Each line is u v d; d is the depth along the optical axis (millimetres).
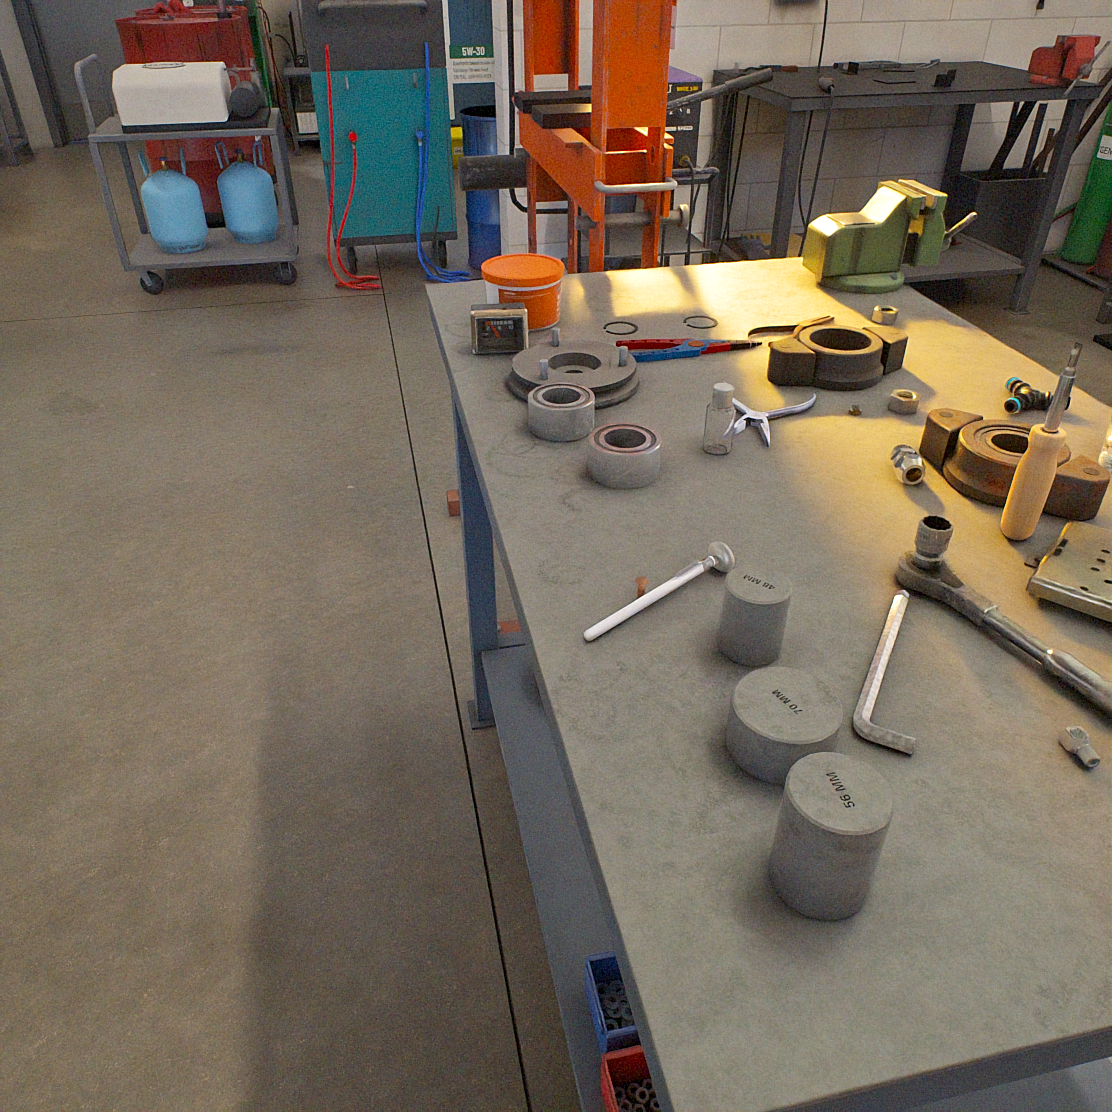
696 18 3578
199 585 2225
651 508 851
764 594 641
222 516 2487
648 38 1376
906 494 870
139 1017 1339
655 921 496
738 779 579
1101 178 4009
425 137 3909
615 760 592
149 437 2878
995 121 4075
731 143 3774
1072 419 1002
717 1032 446
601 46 1379
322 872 1545
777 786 574
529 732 1554
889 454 937
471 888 1518
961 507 850
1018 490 776
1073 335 3573
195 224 3974
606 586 750
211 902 1497
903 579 743
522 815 1408
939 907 503
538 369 1057
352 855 1573
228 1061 1286
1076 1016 452
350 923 1465
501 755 1762
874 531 817
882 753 597
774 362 1069
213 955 1420
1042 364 3336
